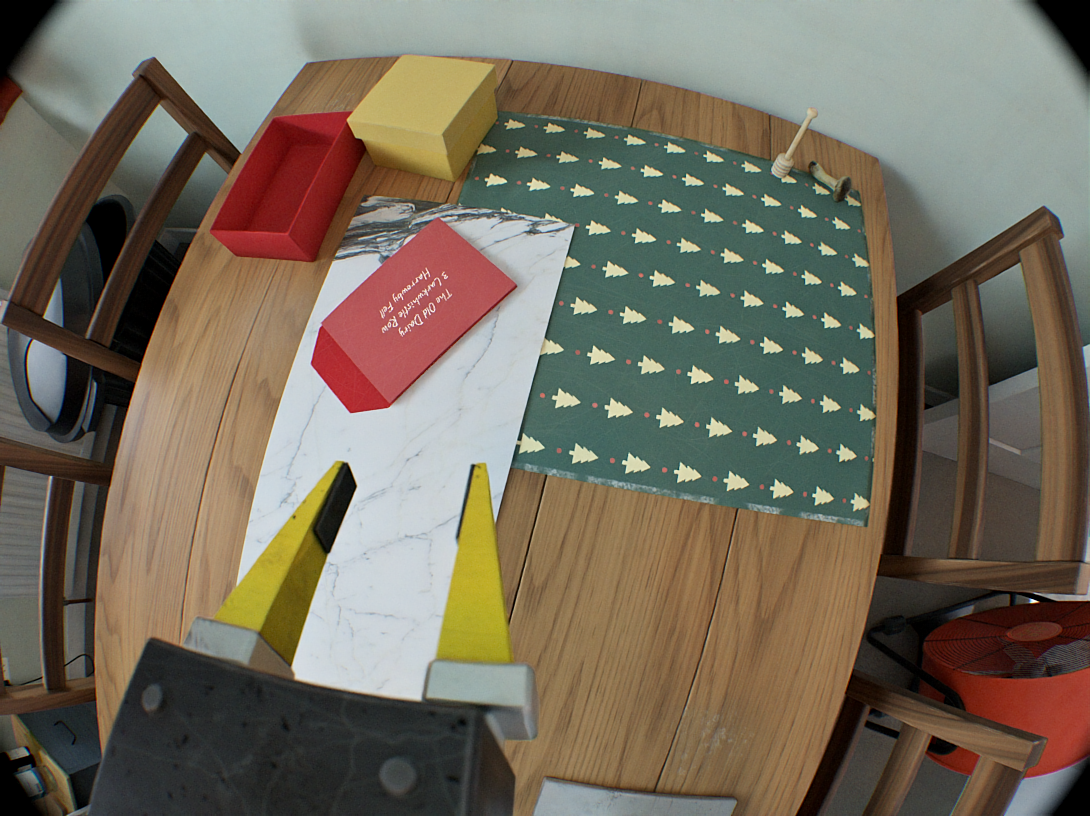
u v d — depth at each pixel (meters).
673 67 0.488
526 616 0.385
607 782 0.350
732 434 0.411
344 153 0.445
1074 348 0.258
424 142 0.409
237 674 0.072
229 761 0.057
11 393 0.703
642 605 0.384
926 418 0.947
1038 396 0.594
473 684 0.092
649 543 0.394
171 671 0.070
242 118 0.701
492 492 0.404
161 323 0.452
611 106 0.491
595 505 0.402
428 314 0.431
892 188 0.537
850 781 0.941
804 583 0.382
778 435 0.409
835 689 0.358
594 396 0.420
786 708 0.357
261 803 0.052
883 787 0.337
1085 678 0.344
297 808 0.053
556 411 0.419
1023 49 0.202
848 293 0.437
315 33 0.497
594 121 0.485
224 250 0.468
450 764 0.063
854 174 0.471
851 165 0.474
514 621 0.384
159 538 0.401
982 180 0.422
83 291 0.591
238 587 0.113
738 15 0.378
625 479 0.406
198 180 0.943
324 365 0.429
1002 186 0.406
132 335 0.754
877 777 0.933
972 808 0.204
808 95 0.453
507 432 0.414
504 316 0.435
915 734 0.338
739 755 0.350
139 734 0.056
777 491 0.399
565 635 0.380
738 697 0.363
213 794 0.051
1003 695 0.487
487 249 0.450
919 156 0.454
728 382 0.420
